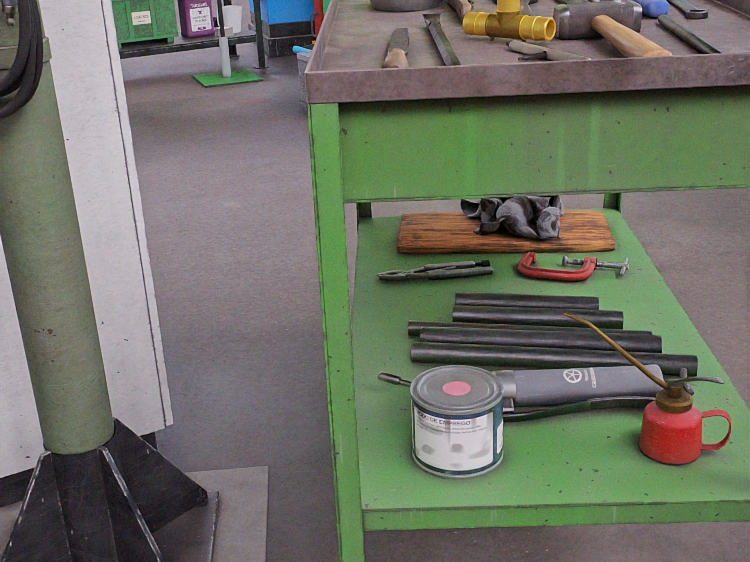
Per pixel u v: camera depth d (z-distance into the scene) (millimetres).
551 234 2065
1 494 2030
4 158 1464
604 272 1979
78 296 1586
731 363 2470
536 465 1373
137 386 2084
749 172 1141
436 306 1866
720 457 1373
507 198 2256
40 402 1646
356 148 1134
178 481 1929
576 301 1780
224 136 4713
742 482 1319
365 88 1070
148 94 5636
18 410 1976
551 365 1610
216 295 2993
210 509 1972
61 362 1603
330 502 2011
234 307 2907
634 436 1430
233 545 1890
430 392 1361
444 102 1112
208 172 4180
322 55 1301
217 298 2973
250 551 1872
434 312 1842
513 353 1619
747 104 1109
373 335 1765
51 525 1720
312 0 6487
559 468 1365
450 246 2097
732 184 1147
